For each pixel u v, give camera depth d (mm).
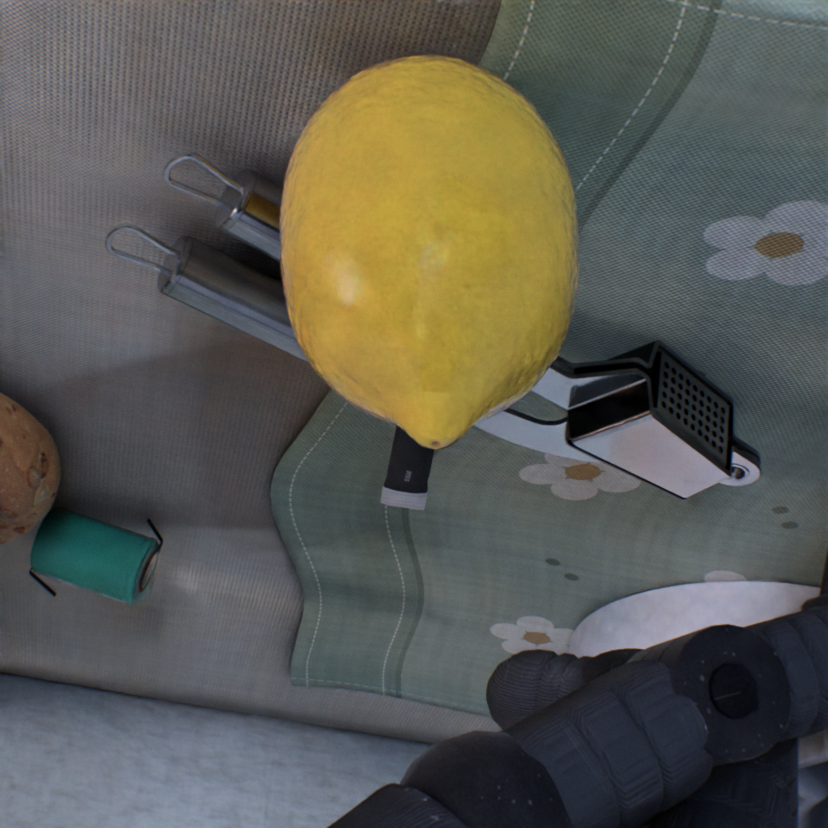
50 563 530
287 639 623
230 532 549
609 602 559
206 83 358
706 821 214
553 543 526
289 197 318
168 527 551
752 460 433
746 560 522
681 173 364
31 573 535
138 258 402
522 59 338
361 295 299
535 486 495
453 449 481
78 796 691
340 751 719
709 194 369
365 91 316
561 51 335
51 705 707
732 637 213
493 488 499
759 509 492
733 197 369
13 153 387
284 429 486
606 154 361
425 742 728
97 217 405
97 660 662
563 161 324
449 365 300
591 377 411
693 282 398
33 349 463
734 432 456
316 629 603
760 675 213
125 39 349
